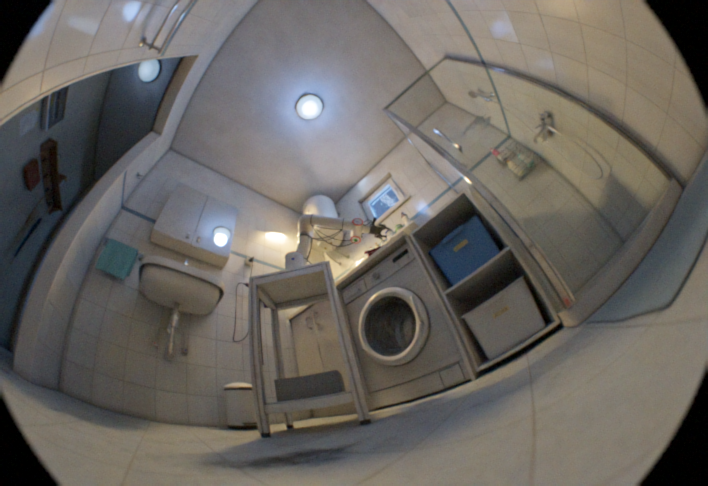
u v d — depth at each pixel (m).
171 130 1.495
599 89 0.302
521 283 0.773
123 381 0.541
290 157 2.344
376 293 1.241
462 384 0.752
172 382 0.779
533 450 0.076
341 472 0.191
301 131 2.142
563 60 0.381
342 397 0.658
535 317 0.679
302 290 1.214
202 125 1.733
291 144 2.227
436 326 0.952
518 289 0.776
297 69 1.622
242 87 1.599
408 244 1.253
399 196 2.295
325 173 2.628
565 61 0.375
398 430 0.382
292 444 0.420
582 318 0.370
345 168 2.642
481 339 0.826
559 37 0.297
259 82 1.617
